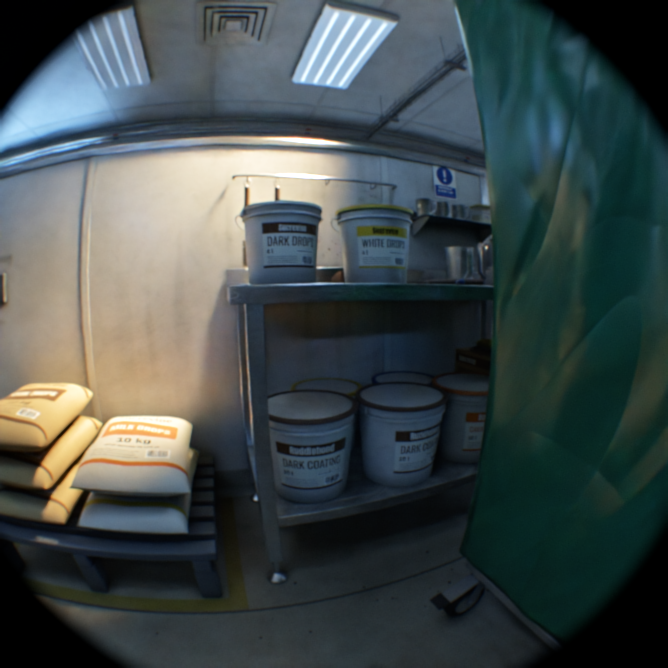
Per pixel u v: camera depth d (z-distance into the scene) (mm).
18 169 911
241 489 1361
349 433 932
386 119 3253
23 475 608
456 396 1058
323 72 2620
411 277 1454
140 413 1220
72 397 915
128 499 758
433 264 1506
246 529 1114
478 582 645
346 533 1106
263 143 1229
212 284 1253
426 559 929
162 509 756
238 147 1211
